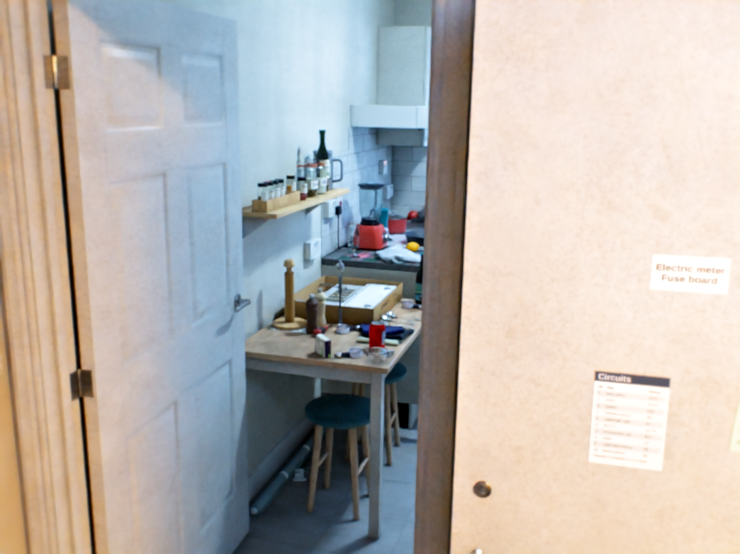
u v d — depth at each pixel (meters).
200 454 2.544
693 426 1.076
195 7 2.514
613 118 1.016
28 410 1.808
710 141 0.988
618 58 0.998
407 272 3.796
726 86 0.968
